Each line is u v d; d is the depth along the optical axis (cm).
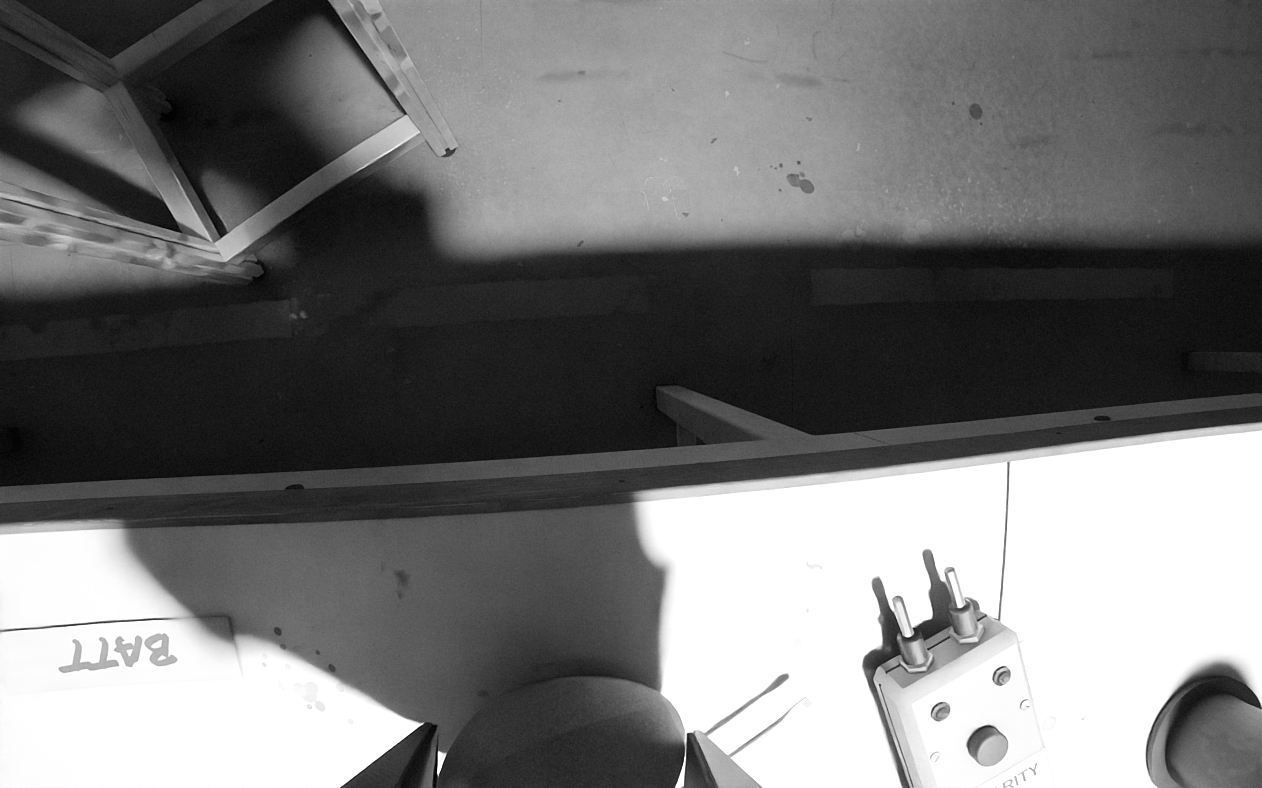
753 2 95.2
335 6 45.8
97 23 84.4
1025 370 105.9
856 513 19.0
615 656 18.6
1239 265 109.8
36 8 83.2
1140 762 21.5
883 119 99.1
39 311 87.2
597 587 18.3
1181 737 20.7
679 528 18.4
